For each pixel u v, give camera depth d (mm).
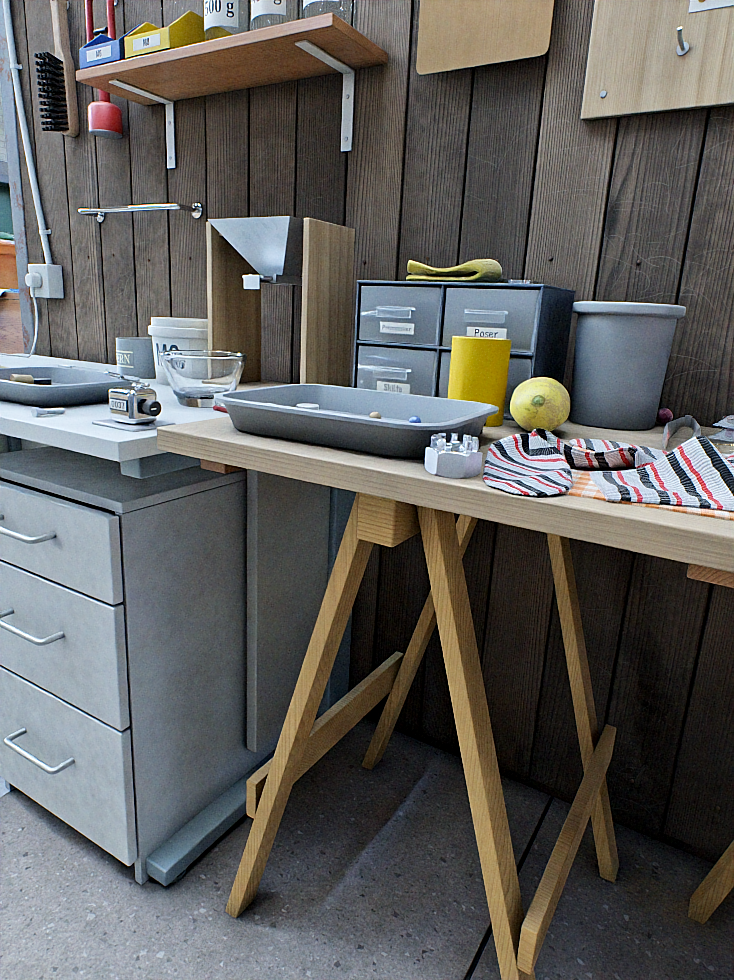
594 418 904
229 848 1104
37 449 1132
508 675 1244
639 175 959
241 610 1118
